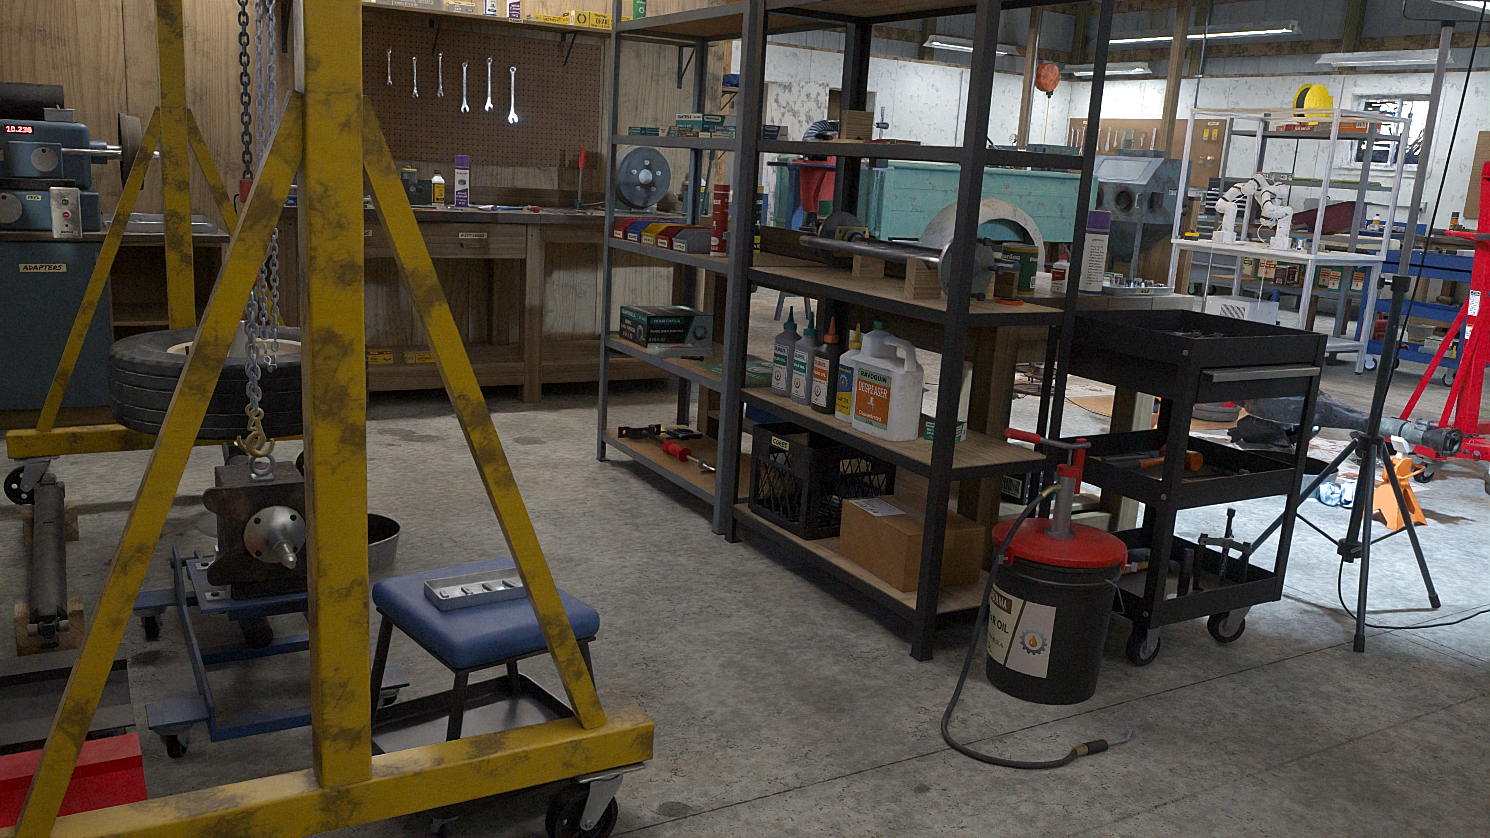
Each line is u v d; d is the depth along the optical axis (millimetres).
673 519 3912
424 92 5488
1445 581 3754
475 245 5188
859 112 3492
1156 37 12092
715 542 3705
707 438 4557
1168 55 13818
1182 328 3260
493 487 1779
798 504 3737
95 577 3103
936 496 2806
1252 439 5529
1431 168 11123
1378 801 2354
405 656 2751
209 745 2297
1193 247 8249
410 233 1627
